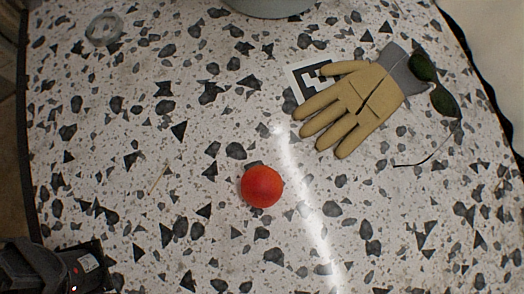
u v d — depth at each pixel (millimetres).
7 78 1016
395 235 373
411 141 405
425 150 402
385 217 379
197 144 398
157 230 369
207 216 376
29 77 422
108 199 377
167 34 440
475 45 434
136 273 354
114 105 410
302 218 377
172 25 445
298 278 358
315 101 394
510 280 353
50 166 385
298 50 436
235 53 433
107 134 399
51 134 398
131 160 391
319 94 399
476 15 413
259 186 335
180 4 456
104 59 429
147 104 411
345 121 388
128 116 406
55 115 405
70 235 362
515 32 332
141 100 412
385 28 452
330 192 386
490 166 398
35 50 435
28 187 379
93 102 411
